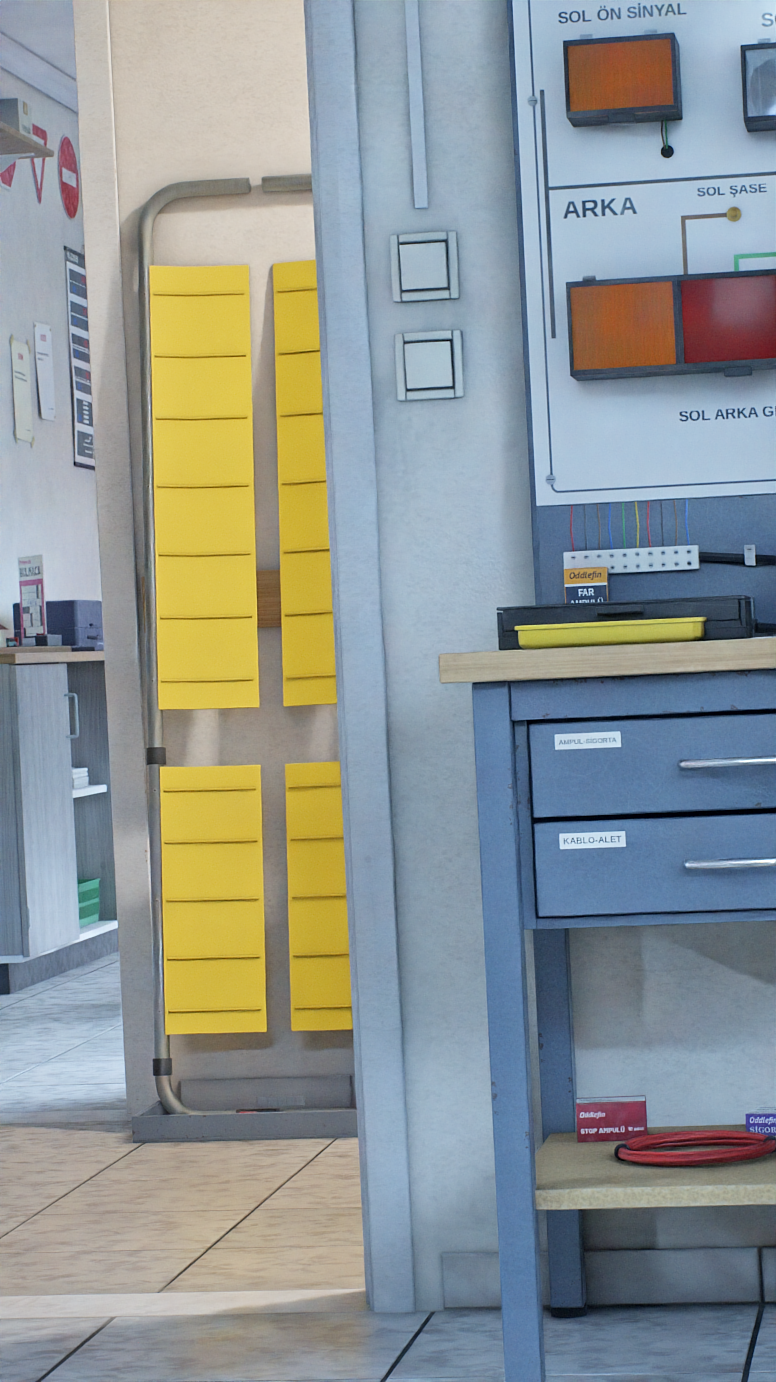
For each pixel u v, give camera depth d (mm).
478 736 3766
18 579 10527
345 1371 3975
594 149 4192
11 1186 5530
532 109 4203
